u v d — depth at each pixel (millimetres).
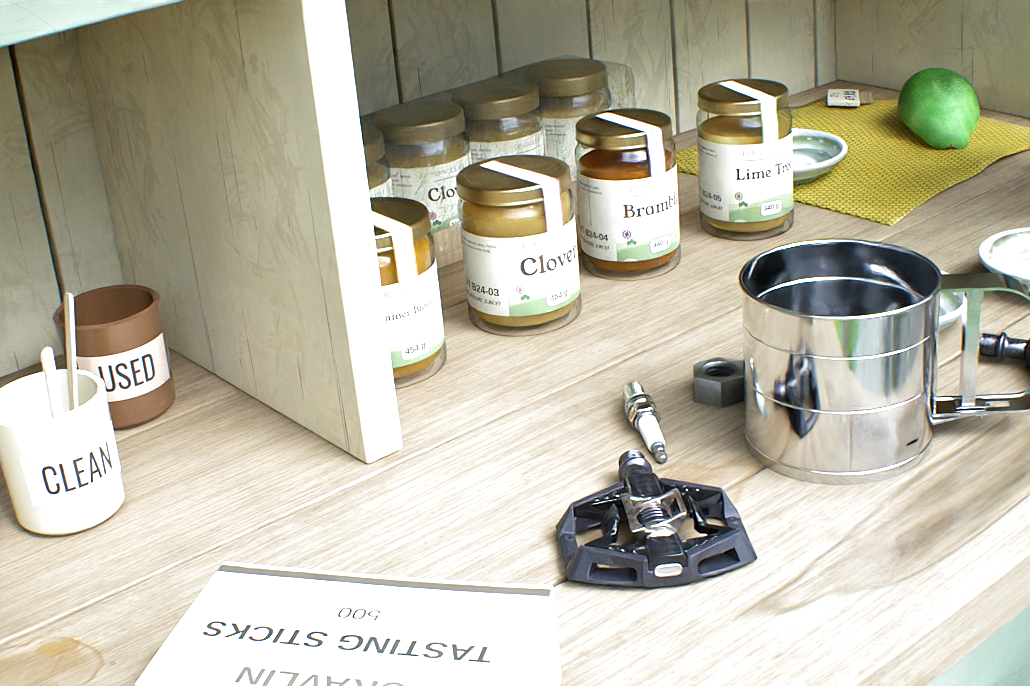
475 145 1089
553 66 1150
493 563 709
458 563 712
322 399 824
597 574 682
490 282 932
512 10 1155
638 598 671
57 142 945
